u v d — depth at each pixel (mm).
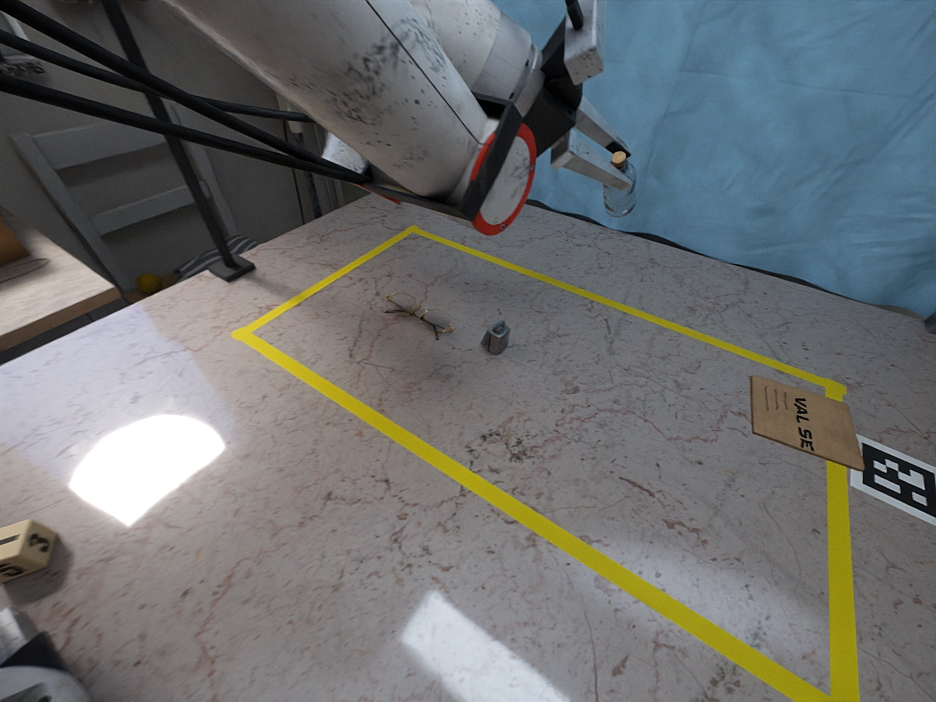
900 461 466
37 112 936
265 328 614
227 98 1258
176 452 455
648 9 656
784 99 615
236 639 330
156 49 1067
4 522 394
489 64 325
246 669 316
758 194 696
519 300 681
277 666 318
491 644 331
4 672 267
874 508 424
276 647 326
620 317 653
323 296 677
